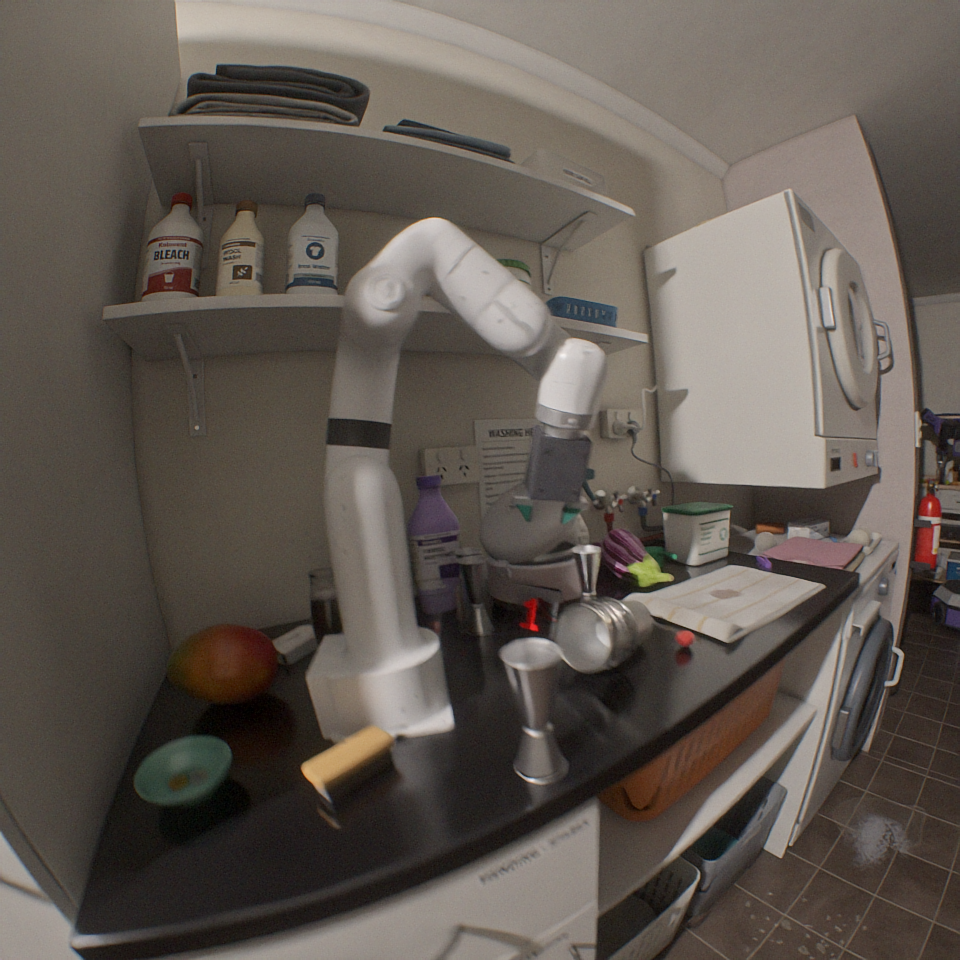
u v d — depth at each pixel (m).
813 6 0.481
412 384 0.802
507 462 0.940
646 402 1.180
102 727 0.280
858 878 0.732
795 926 0.662
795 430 0.854
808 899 0.728
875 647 0.887
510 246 0.887
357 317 0.359
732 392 0.976
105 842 0.179
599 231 0.872
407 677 0.386
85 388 0.340
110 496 0.416
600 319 0.819
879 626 0.935
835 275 0.770
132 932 0.120
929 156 0.906
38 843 0.123
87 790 0.212
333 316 0.536
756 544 1.137
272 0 0.425
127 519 0.472
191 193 0.472
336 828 0.258
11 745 0.138
